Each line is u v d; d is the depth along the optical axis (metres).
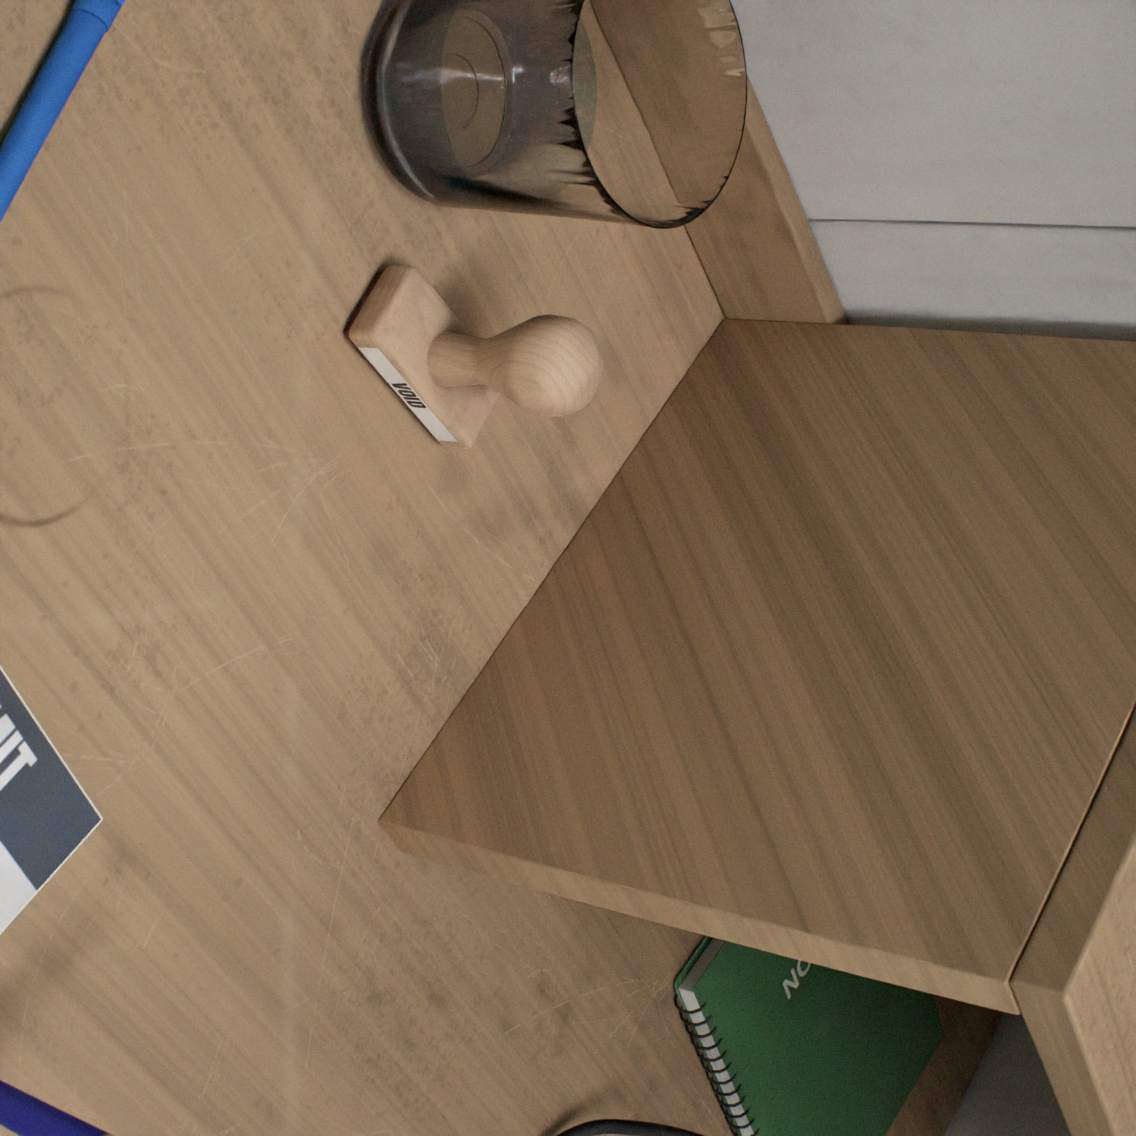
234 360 0.579
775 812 0.584
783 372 0.735
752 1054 0.840
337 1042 0.648
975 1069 1.060
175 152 0.551
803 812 0.579
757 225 0.725
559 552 0.711
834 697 0.607
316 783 0.627
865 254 0.726
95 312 0.536
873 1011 0.925
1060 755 0.554
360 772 0.642
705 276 0.764
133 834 0.568
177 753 0.579
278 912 0.619
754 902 0.562
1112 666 0.569
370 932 0.655
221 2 0.556
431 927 0.680
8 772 0.526
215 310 0.570
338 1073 0.650
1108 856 0.522
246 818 0.604
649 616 0.669
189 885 0.588
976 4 0.609
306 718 0.620
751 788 0.594
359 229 0.613
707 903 0.569
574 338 0.587
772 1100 0.860
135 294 0.546
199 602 0.579
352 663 0.634
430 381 0.622
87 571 0.544
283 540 0.603
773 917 0.556
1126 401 0.647
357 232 0.612
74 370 0.532
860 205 0.707
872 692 0.602
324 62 0.592
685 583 0.673
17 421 0.519
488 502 0.677
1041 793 0.547
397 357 0.609
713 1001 0.809
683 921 0.584
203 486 0.575
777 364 0.740
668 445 0.732
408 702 0.657
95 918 0.560
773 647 0.634
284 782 0.615
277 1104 0.628
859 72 0.658
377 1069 0.665
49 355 0.525
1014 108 0.634
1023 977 0.506
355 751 0.639
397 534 0.643
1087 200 0.647
